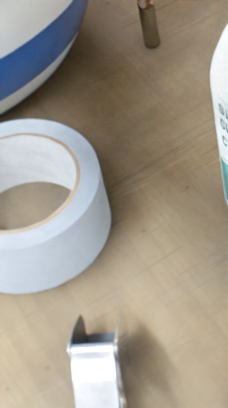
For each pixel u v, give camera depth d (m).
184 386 0.600
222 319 0.631
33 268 0.642
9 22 0.689
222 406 0.588
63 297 0.654
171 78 0.789
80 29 0.840
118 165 0.731
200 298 0.644
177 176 0.719
